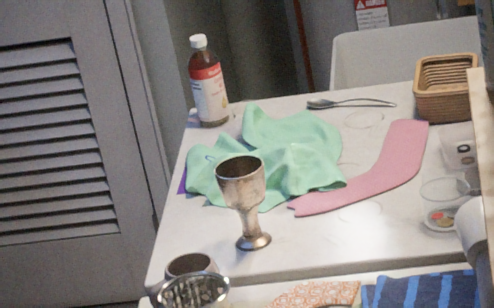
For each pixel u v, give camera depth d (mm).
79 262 4253
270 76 4897
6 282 4306
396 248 2441
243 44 4851
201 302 2235
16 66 4002
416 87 2807
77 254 4241
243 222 2513
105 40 3916
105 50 3930
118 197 4140
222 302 2154
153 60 3932
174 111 3999
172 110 3998
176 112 4000
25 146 4107
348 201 2599
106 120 4028
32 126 4084
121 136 4048
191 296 2230
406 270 2376
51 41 4251
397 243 2455
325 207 2592
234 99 4814
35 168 4121
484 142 1695
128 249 4218
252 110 2875
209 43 4471
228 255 2519
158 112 4004
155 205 4130
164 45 3909
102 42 3919
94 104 4008
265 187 2492
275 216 2610
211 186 2686
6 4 3890
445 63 2920
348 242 2486
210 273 2206
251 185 2451
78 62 3953
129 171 4098
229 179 2443
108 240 4210
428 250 2418
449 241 2431
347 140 2824
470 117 2799
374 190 2615
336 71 3455
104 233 4201
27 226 4214
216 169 2495
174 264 2348
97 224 4208
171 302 2212
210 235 2591
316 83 4307
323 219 2570
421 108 2803
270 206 2638
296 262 2459
